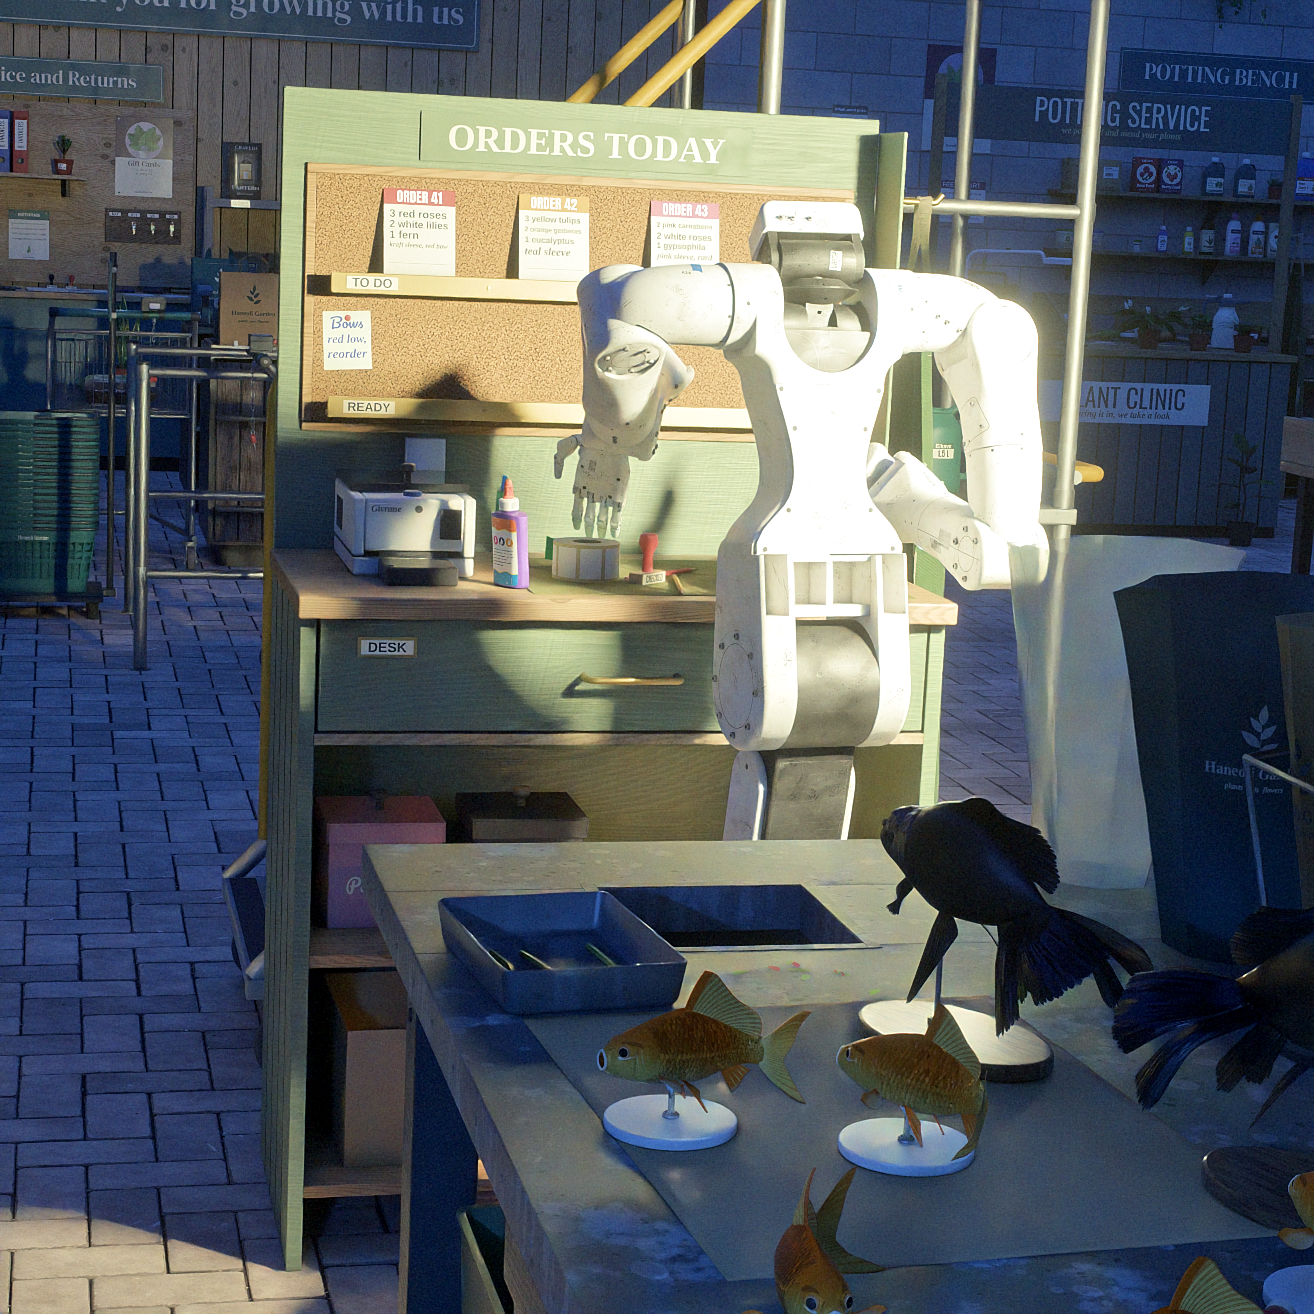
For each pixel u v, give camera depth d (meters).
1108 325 14.984
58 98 13.681
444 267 3.760
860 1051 1.583
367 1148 3.623
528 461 3.871
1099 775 7.077
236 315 10.110
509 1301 2.266
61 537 8.783
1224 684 1.964
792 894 2.211
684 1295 1.360
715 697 3.124
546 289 3.785
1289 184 12.893
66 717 7.196
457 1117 2.253
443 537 3.571
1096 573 11.302
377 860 2.228
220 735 7.049
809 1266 1.236
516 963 1.933
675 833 4.030
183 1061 4.392
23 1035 4.494
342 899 3.617
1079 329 4.361
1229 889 2.013
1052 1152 1.597
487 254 3.796
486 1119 1.624
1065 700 8.185
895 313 3.062
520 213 3.788
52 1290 3.457
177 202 13.893
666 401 3.396
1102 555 11.942
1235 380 12.721
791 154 3.879
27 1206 3.738
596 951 1.951
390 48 14.024
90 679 7.767
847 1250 1.429
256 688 7.750
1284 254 12.954
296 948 3.471
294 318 3.755
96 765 6.611
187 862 5.701
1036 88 12.517
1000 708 7.994
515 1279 1.751
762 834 3.114
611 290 2.983
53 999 4.694
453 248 3.763
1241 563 11.890
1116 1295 1.386
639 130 3.817
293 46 13.908
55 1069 4.325
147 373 7.795
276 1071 3.711
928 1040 1.565
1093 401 12.567
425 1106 2.244
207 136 13.890
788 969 1.959
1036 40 14.840
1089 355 12.509
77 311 9.608
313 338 3.760
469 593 3.450
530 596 3.449
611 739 3.519
